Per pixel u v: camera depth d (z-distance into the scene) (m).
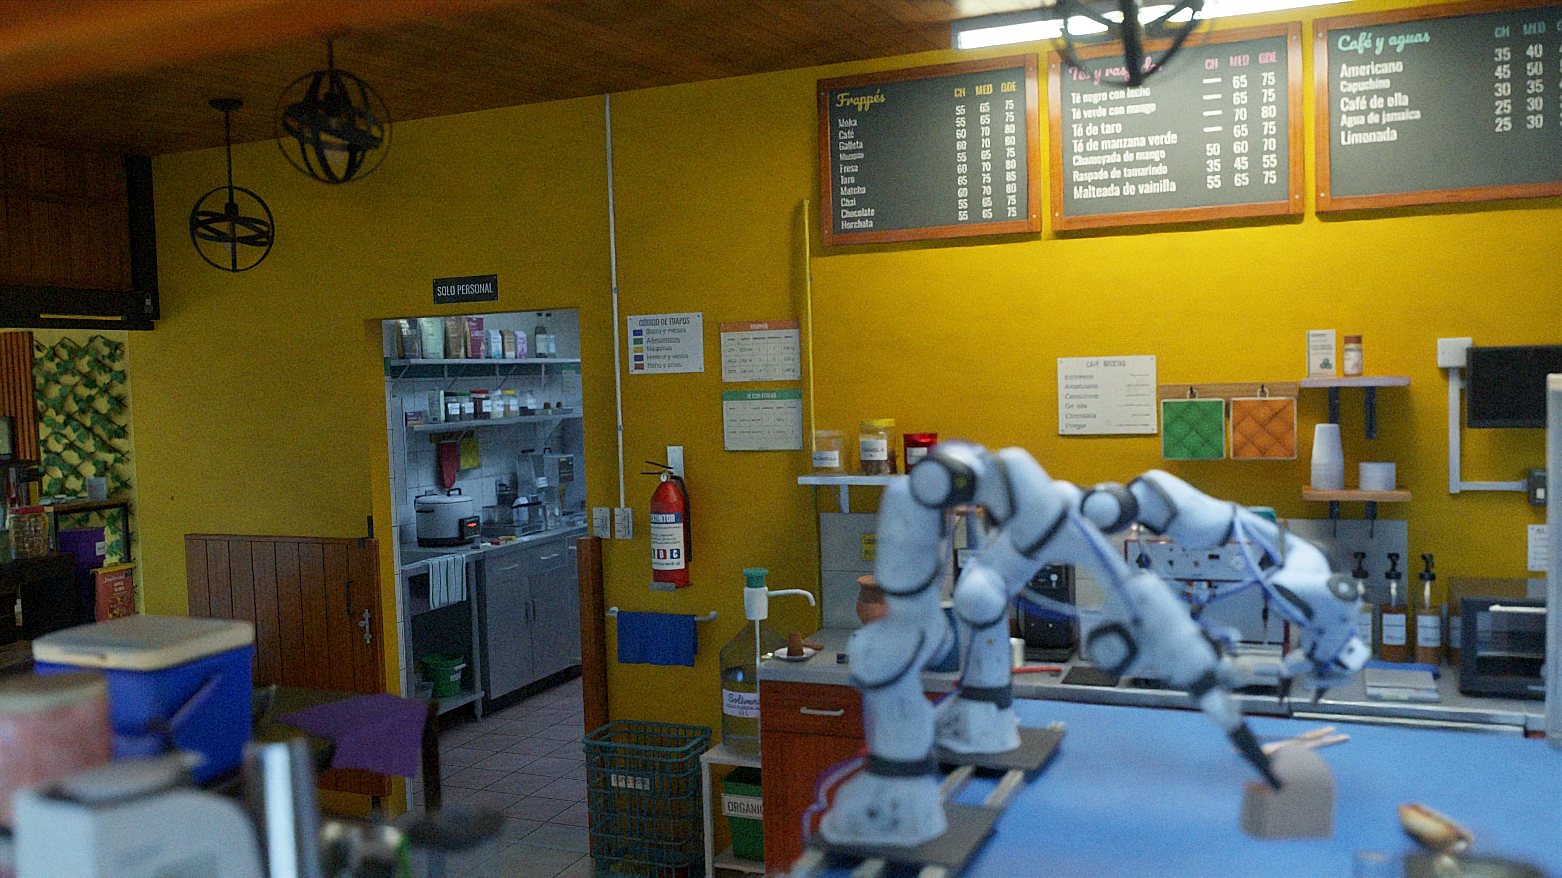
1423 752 2.683
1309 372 3.556
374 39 3.431
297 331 5.104
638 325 4.500
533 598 6.960
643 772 4.281
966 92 3.984
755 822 4.134
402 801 5.161
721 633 4.455
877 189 4.117
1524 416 3.407
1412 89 3.503
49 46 0.995
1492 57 3.422
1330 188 3.600
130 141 4.928
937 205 4.044
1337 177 3.591
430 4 0.925
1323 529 3.671
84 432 8.305
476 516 6.840
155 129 4.682
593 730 4.588
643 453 4.528
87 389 8.310
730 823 4.173
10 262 4.815
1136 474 3.874
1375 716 3.134
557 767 5.730
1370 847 2.175
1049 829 2.317
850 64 4.139
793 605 4.342
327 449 5.083
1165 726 2.947
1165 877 2.081
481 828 1.744
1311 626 2.413
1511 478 3.483
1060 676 3.516
